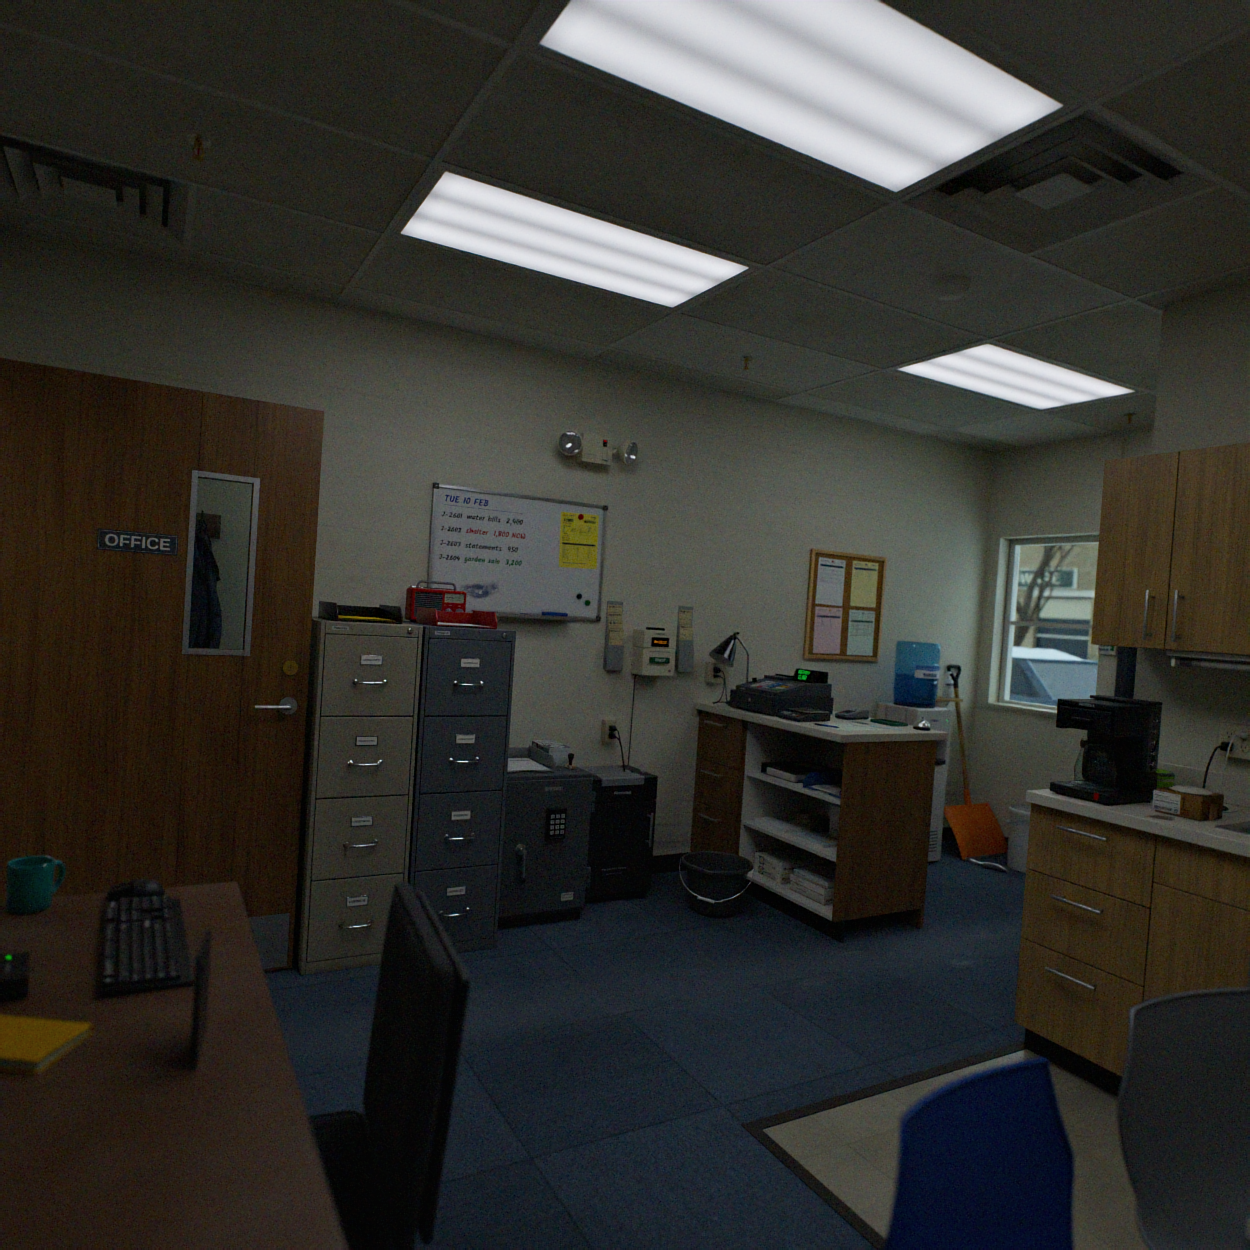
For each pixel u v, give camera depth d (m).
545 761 3.965
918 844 4.058
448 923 3.430
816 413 5.097
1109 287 3.050
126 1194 0.950
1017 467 5.721
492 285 3.433
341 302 3.733
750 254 2.980
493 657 3.468
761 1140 2.337
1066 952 2.779
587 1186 2.108
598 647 4.459
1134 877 2.601
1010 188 2.480
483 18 1.860
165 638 2.937
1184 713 3.043
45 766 2.780
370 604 3.878
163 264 3.413
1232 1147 1.539
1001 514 5.812
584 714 4.438
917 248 2.847
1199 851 2.445
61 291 3.252
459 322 3.913
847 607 5.278
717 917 4.071
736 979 3.383
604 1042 2.821
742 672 4.923
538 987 3.197
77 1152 1.013
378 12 1.860
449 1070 1.249
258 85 2.160
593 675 4.453
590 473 4.387
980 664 5.902
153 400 2.883
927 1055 2.872
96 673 2.840
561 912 3.867
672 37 1.883
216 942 1.641
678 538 4.666
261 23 1.920
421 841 3.359
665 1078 2.625
